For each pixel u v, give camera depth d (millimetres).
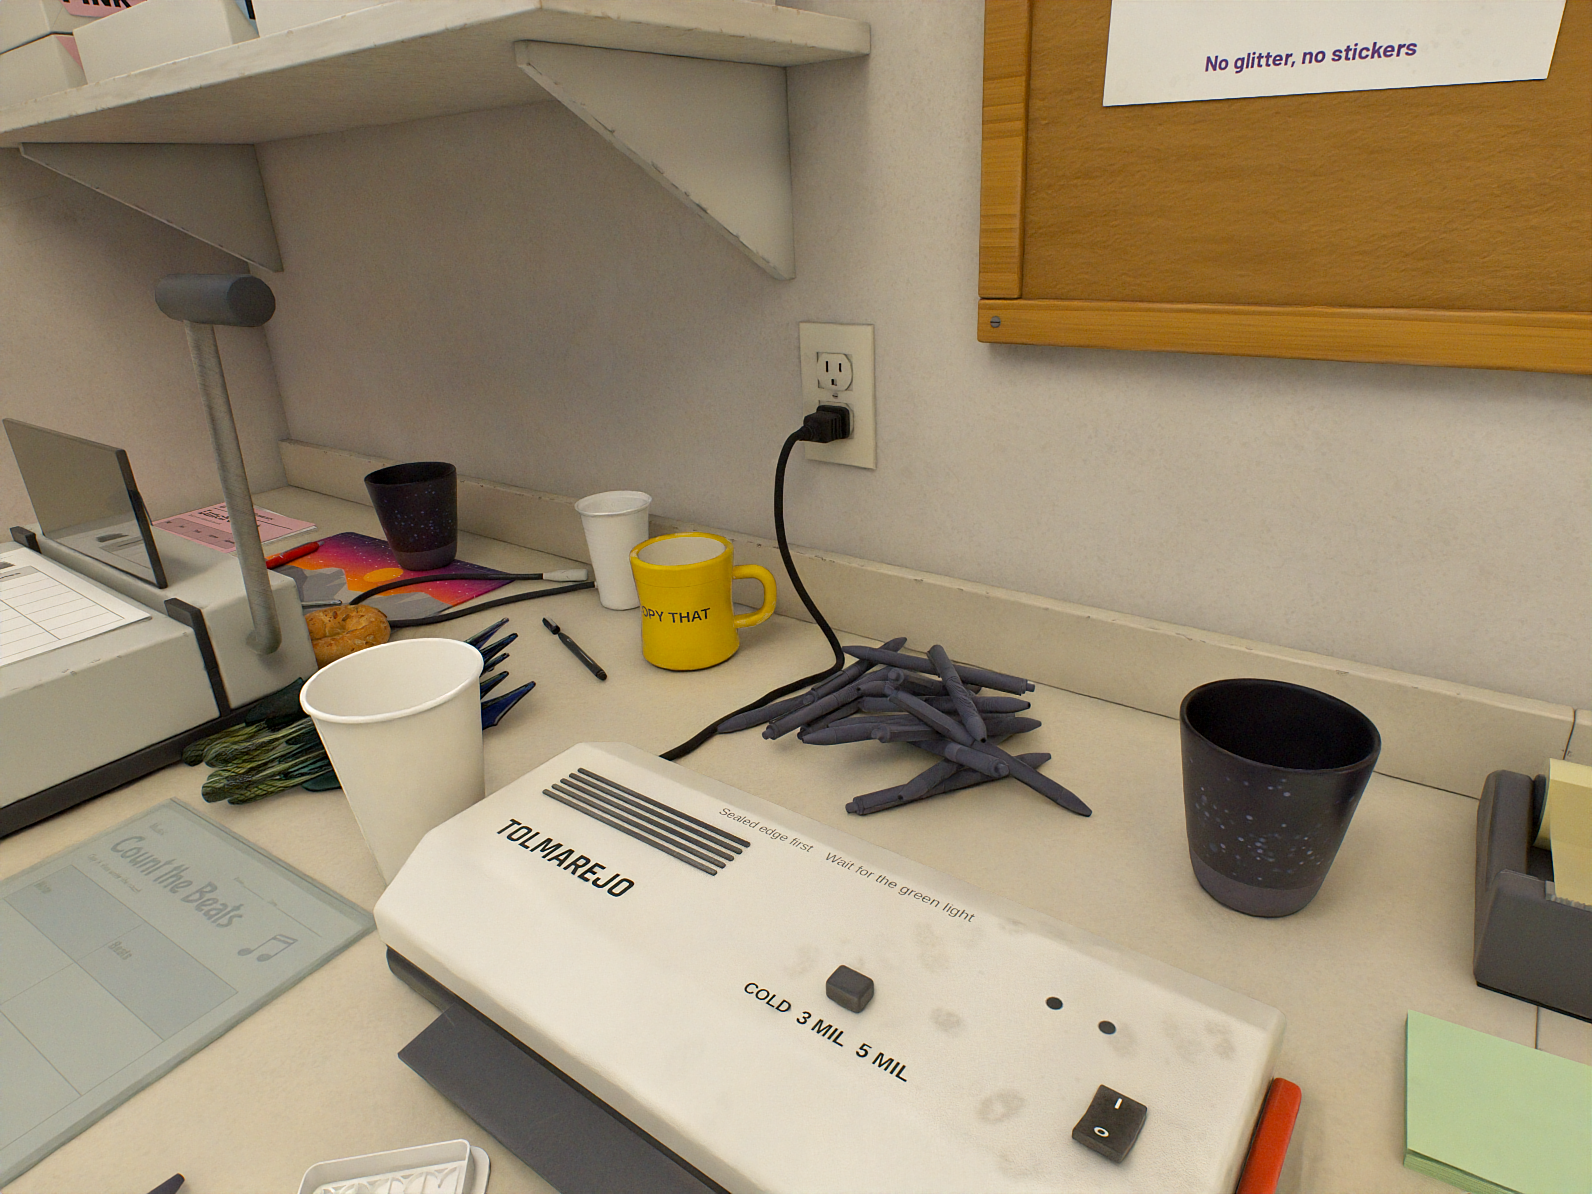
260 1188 378
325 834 593
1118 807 580
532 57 539
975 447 720
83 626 673
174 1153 394
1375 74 496
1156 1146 304
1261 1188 317
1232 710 517
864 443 772
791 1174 322
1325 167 523
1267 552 618
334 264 1157
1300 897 476
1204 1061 333
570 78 562
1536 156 470
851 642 808
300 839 589
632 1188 350
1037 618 708
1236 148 545
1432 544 561
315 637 825
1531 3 453
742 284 800
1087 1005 358
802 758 647
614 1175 355
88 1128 407
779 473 731
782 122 718
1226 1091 321
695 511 923
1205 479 627
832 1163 319
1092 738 652
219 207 1158
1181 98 552
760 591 871
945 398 721
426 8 502
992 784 608
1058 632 701
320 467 1295
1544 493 521
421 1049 413
